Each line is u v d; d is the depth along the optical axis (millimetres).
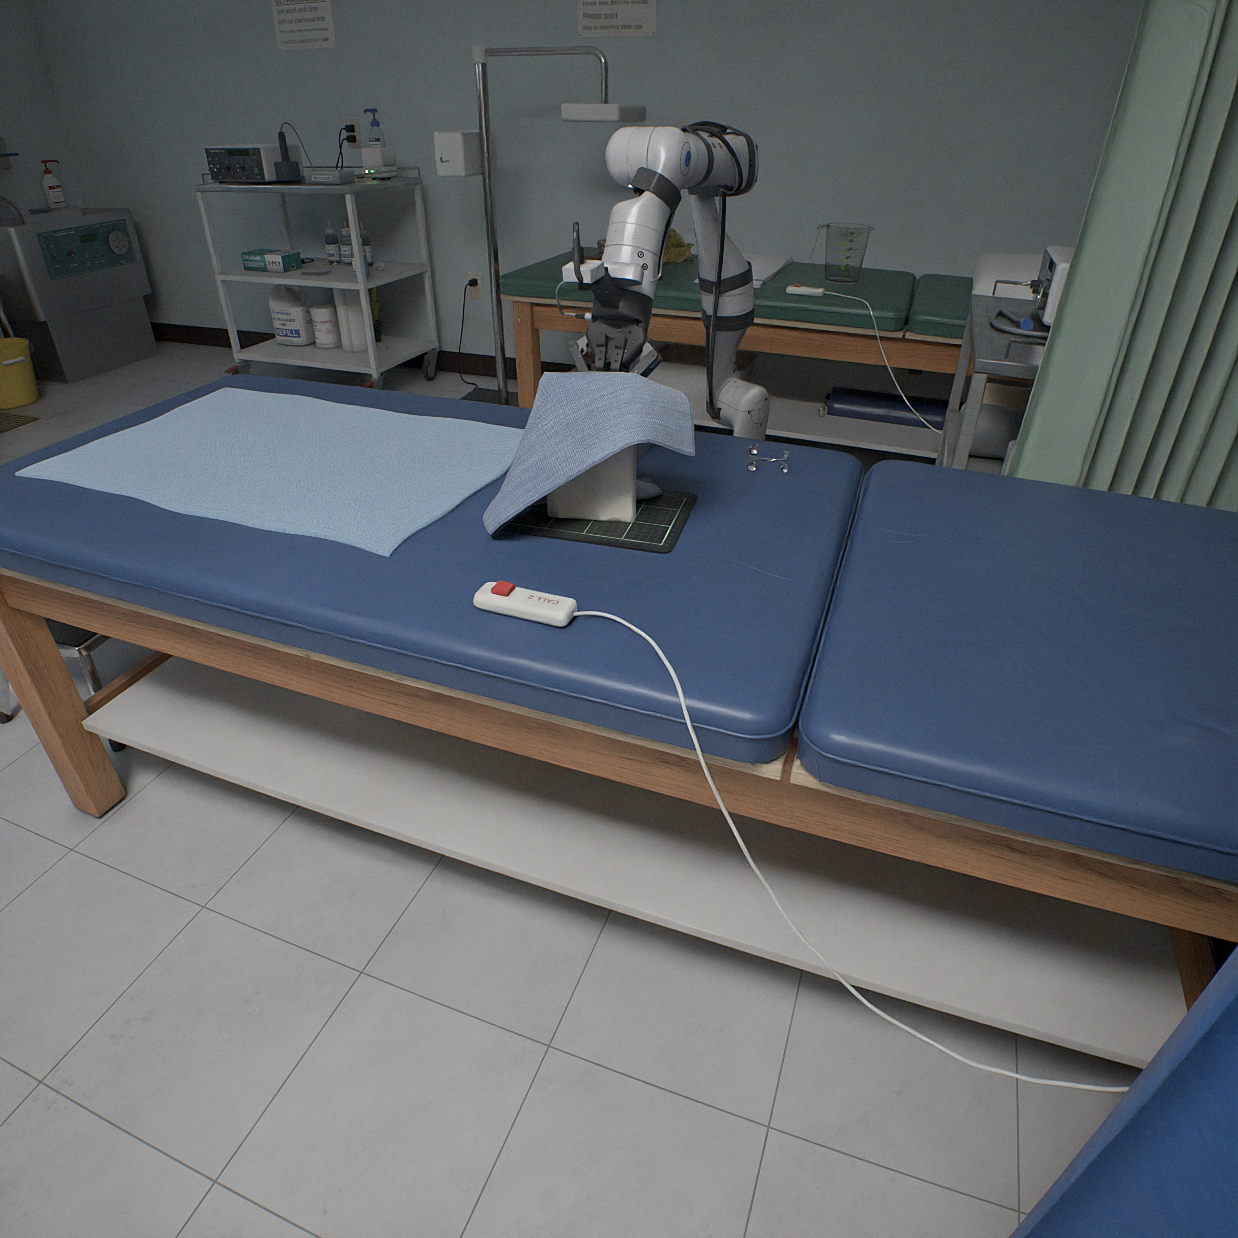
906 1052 1045
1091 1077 1011
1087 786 633
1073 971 932
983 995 907
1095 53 2303
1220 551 970
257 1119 959
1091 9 2251
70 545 961
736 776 796
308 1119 962
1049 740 674
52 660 1226
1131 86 997
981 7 2344
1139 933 975
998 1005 897
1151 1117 418
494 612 829
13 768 1469
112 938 1170
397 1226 866
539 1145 945
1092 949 957
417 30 2951
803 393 2825
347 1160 924
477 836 1107
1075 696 722
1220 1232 385
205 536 971
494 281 2865
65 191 3818
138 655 1785
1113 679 745
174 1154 919
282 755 1237
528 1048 1048
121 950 1153
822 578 913
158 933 1181
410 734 1283
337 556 929
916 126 2572
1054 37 2319
